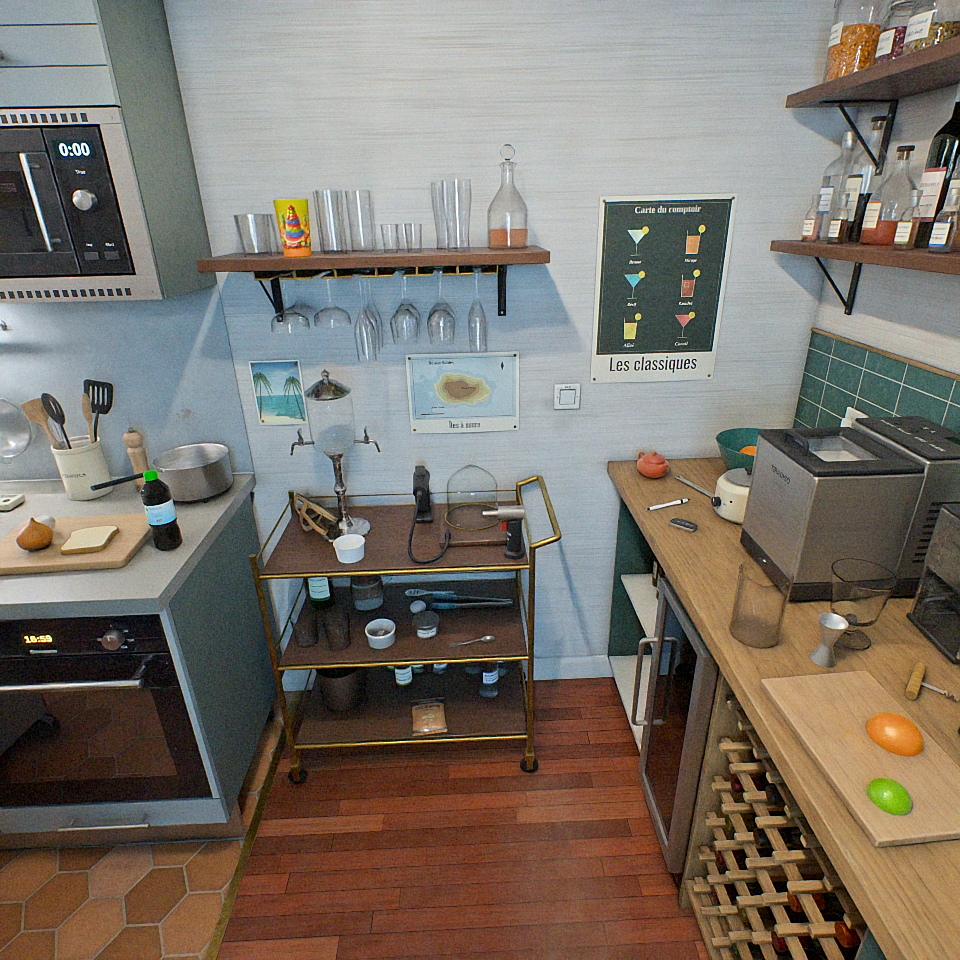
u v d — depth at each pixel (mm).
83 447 1713
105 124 1233
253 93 1511
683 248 1697
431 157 1584
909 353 1425
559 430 1910
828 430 1311
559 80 1525
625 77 1528
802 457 1175
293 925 1531
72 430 1845
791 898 1063
